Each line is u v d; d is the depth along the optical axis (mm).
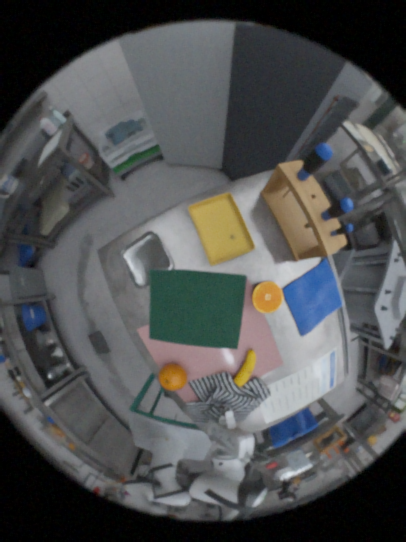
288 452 319
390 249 397
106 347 1286
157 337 343
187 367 342
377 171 414
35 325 798
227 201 353
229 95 445
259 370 341
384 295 370
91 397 968
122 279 350
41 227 1041
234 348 343
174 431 396
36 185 474
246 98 409
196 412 328
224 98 473
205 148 956
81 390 911
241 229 351
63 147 453
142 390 576
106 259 352
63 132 385
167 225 354
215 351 344
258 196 357
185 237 353
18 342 456
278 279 350
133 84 493
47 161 397
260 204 356
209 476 116
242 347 344
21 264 1002
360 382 1070
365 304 444
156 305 347
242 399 292
